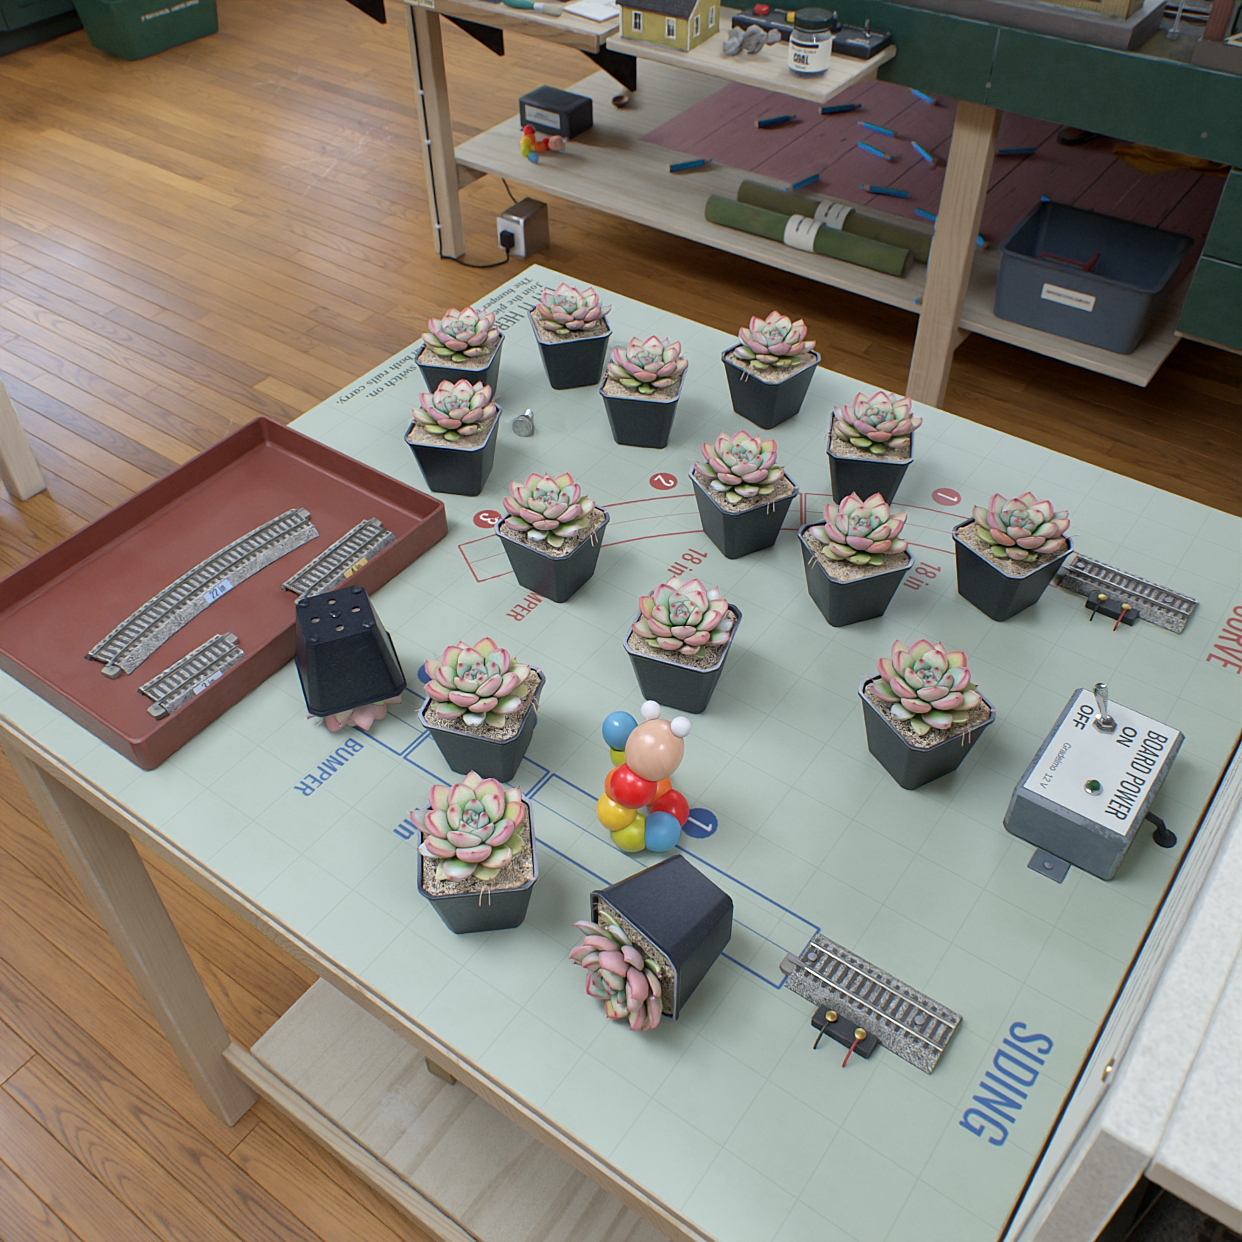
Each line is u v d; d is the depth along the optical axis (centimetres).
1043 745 86.5
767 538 107.5
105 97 400.7
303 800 89.7
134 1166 155.1
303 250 325.1
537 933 81.6
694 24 204.8
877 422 107.6
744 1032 76.4
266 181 354.8
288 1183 153.4
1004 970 79.2
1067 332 241.9
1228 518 110.8
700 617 90.0
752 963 79.8
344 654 89.3
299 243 327.9
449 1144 138.8
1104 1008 77.2
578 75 408.1
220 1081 151.6
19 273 318.5
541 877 84.7
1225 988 42.3
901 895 83.3
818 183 293.2
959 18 199.0
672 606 90.9
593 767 91.5
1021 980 78.6
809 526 98.2
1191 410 267.8
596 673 98.3
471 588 105.7
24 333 297.5
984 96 203.8
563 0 224.4
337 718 92.6
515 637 101.3
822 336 291.3
